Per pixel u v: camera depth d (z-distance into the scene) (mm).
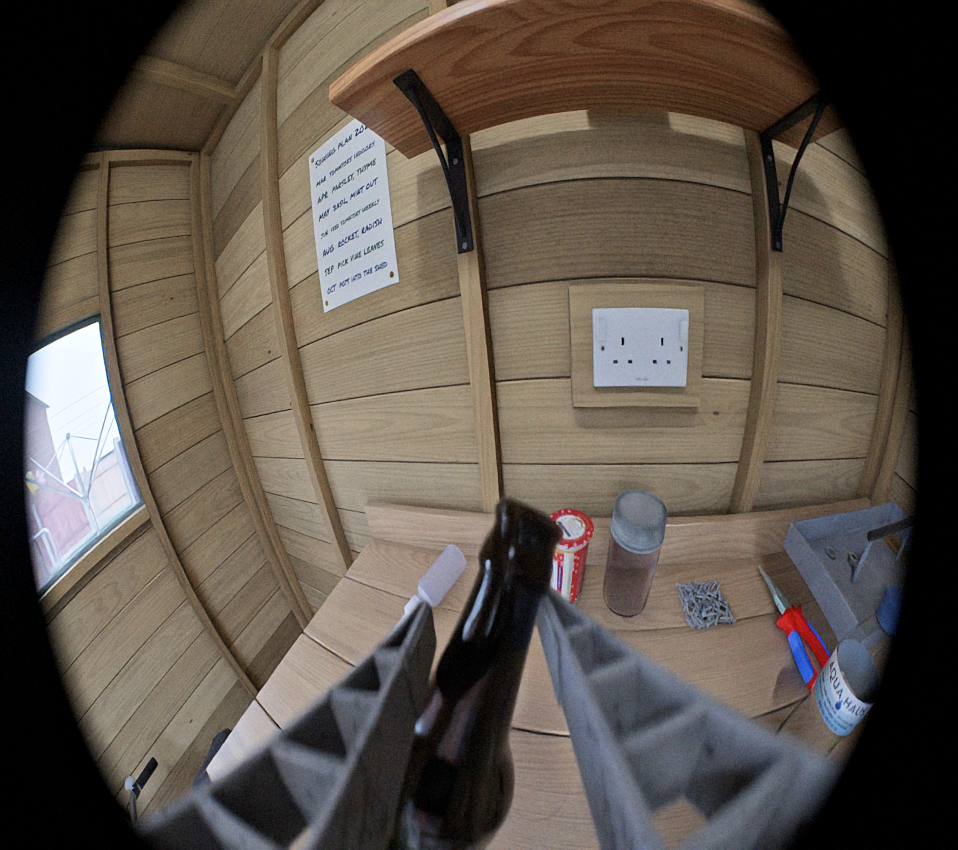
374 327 474
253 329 598
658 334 292
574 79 182
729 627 242
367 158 364
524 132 292
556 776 192
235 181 459
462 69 173
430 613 86
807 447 251
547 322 379
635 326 301
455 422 482
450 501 544
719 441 331
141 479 406
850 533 141
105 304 246
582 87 192
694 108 163
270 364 612
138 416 409
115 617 268
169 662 418
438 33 128
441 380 466
